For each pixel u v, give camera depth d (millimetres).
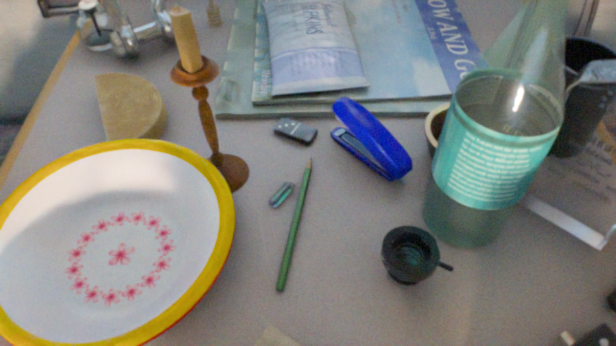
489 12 675
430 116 475
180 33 340
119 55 597
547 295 379
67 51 640
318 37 594
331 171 476
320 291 387
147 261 404
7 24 793
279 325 369
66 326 345
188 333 367
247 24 659
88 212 438
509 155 311
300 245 418
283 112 528
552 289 382
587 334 328
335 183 465
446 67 573
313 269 401
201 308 380
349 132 505
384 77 565
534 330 359
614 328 355
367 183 464
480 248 411
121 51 592
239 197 457
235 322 372
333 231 427
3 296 344
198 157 428
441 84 551
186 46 348
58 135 524
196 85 363
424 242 377
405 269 356
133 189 447
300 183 467
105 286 389
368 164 475
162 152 438
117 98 518
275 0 696
